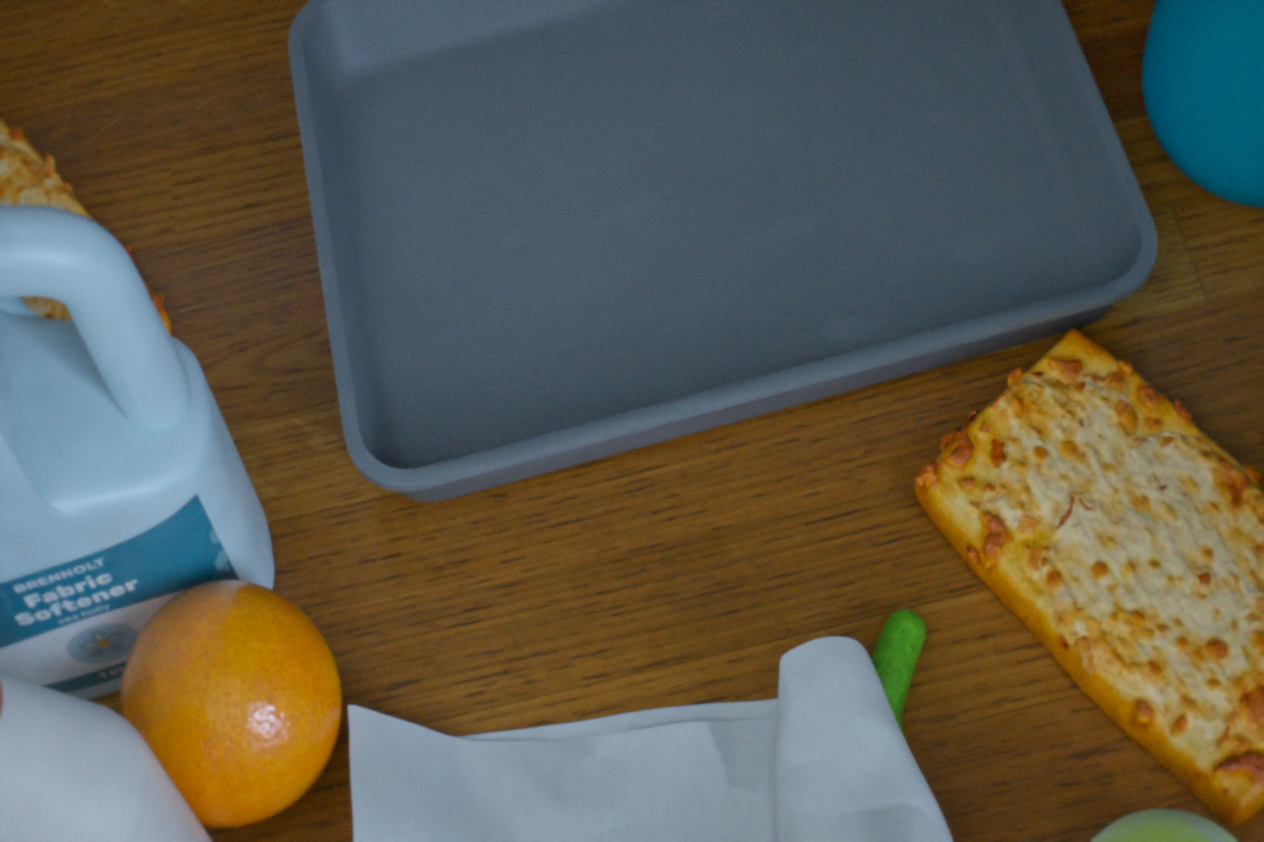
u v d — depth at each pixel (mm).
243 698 593
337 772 651
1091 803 627
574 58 793
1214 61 677
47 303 728
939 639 659
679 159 764
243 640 600
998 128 760
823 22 793
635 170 762
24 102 807
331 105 783
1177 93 703
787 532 683
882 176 753
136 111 799
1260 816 621
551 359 722
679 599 674
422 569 686
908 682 642
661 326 726
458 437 709
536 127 776
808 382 674
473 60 796
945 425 700
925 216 742
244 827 643
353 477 706
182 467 596
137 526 596
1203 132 701
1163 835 557
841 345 716
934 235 737
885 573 673
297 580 687
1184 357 707
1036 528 657
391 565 688
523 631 672
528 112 780
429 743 638
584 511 693
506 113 781
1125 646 631
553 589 679
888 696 635
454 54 798
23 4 834
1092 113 720
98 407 595
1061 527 653
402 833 607
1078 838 622
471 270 745
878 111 768
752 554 680
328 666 620
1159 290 721
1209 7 665
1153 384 702
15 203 754
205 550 625
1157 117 724
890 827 572
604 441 683
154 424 595
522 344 726
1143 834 560
